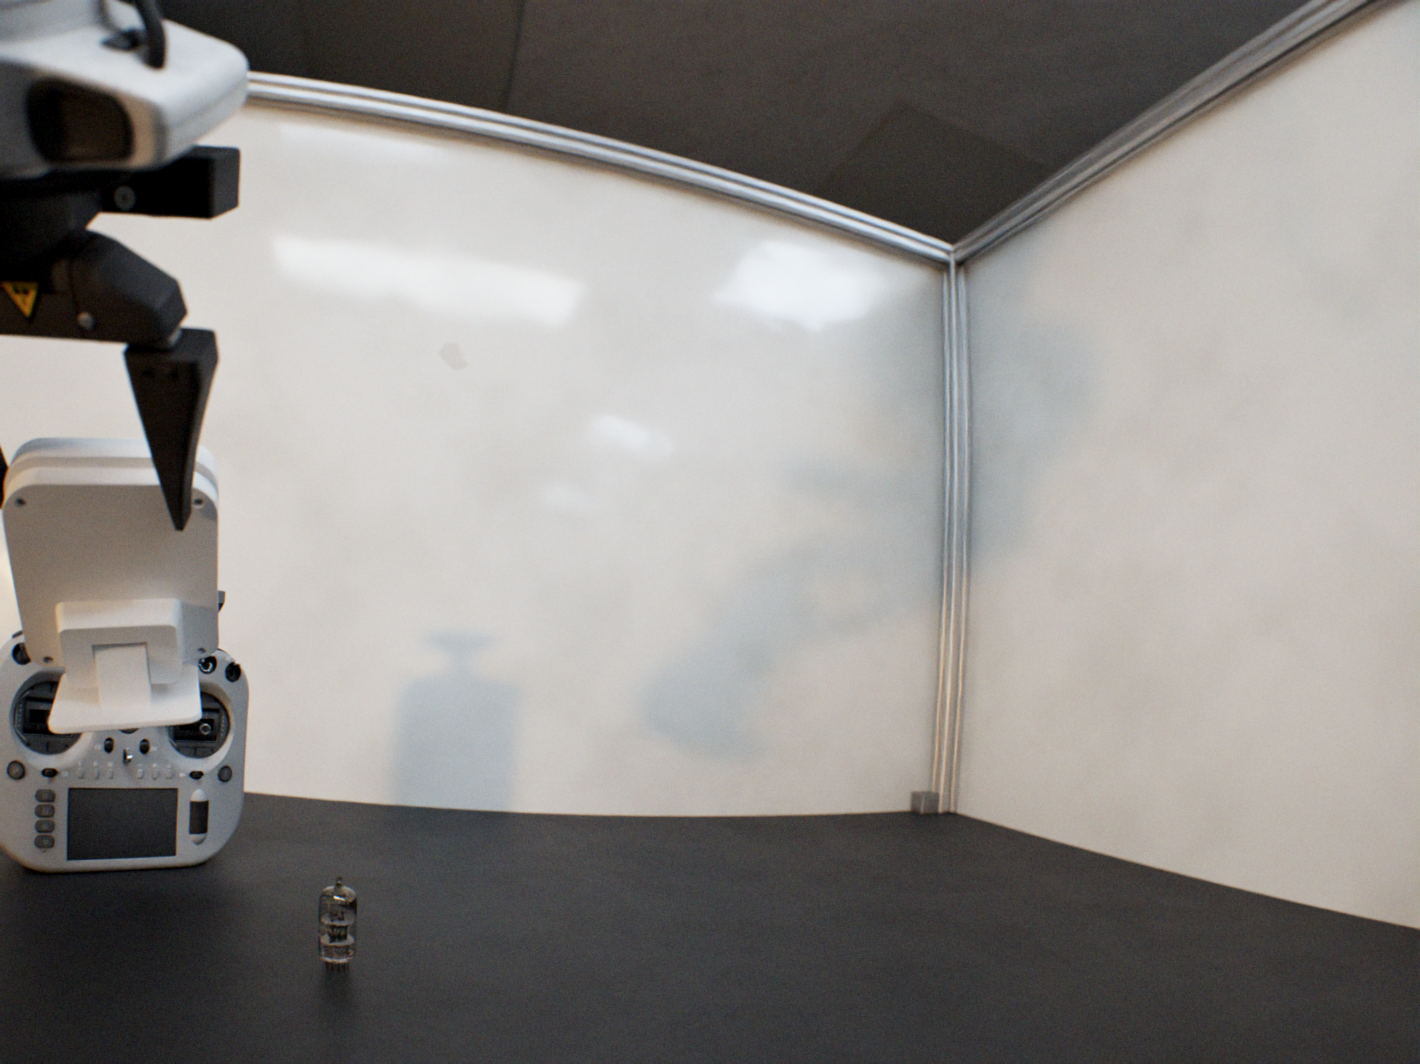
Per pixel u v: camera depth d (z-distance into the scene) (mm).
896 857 713
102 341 213
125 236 699
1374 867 451
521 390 851
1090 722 774
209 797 464
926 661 1006
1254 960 398
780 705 923
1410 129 449
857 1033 338
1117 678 748
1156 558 718
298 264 772
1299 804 527
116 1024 240
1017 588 918
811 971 419
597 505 869
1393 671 467
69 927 311
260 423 743
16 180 147
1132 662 731
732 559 921
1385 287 488
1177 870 632
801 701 933
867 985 399
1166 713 680
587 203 905
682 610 892
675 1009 358
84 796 393
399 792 756
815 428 983
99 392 680
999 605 947
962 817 930
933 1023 348
